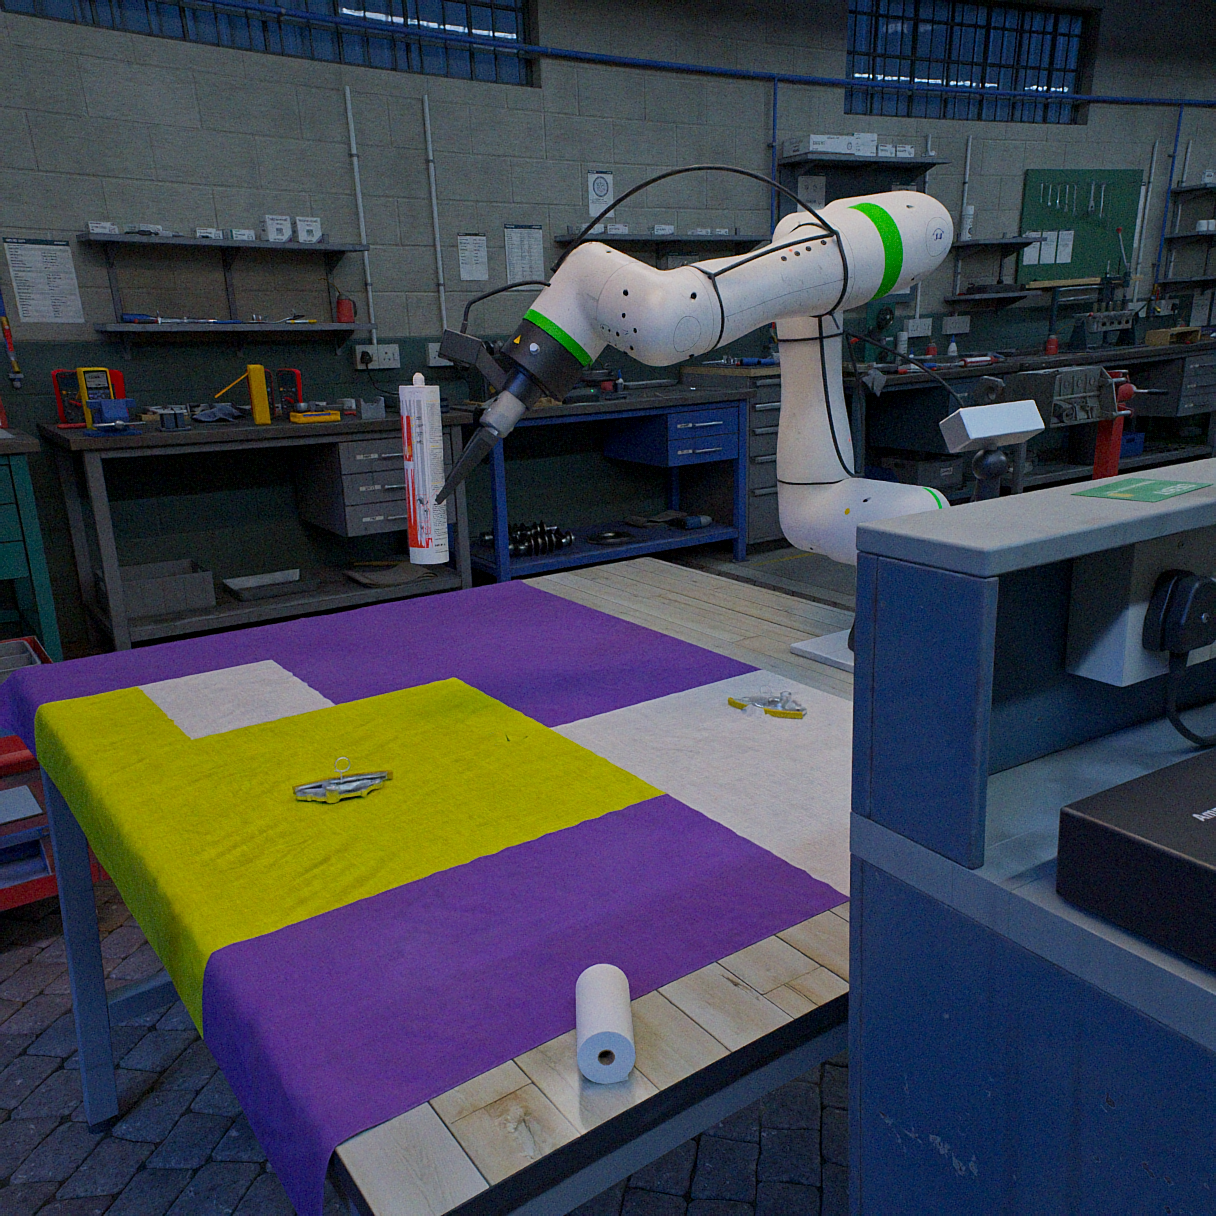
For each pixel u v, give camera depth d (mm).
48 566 4688
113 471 4747
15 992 2373
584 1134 768
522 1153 752
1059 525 680
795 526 1792
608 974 863
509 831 1189
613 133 5742
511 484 5795
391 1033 873
